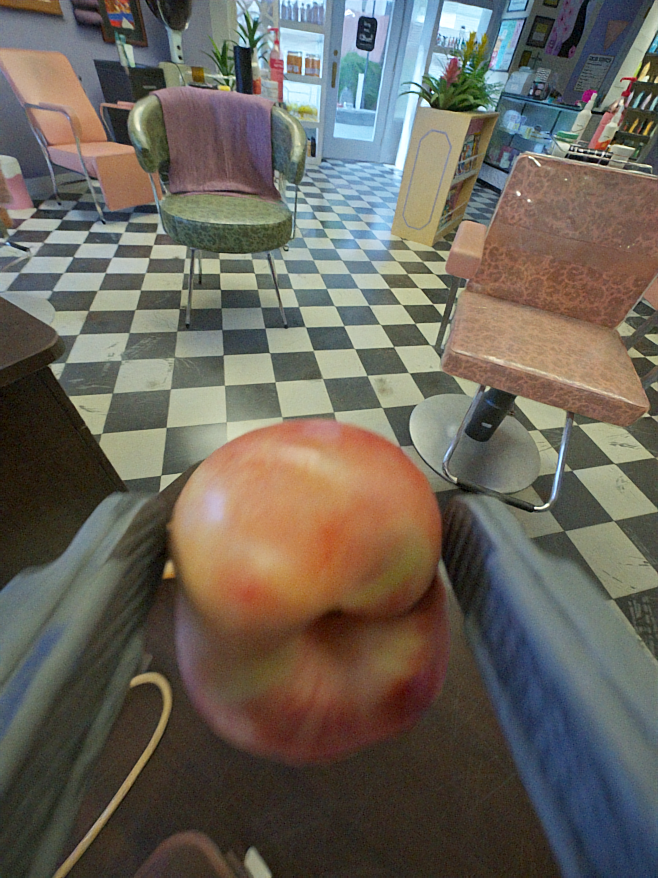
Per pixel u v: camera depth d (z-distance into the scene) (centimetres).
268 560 6.7
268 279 232.7
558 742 5.5
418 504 8.2
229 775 22.2
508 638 6.8
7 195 138.7
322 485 7.4
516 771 23.8
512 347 100.6
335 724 7.5
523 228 110.7
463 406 159.7
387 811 21.9
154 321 185.4
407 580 7.8
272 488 7.3
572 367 96.9
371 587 7.6
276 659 7.5
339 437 8.7
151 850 19.9
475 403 104.0
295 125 153.1
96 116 270.2
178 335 179.1
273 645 7.4
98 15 273.5
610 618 5.9
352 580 7.2
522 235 111.8
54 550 70.5
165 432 134.9
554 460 146.4
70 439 62.1
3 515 58.0
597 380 94.5
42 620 5.3
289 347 182.1
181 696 24.6
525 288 120.0
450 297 103.3
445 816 22.0
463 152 286.7
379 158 543.1
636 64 481.1
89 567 6.3
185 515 7.9
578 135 163.0
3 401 50.2
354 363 178.4
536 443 152.3
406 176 285.9
